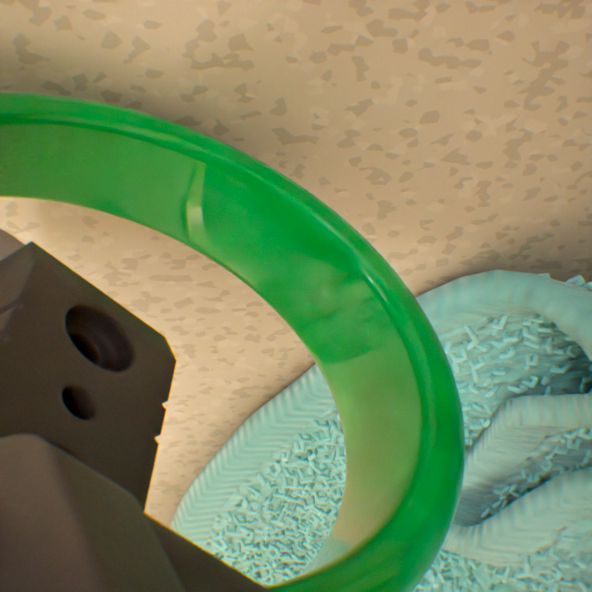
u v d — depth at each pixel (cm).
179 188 12.6
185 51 12.0
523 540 17.1
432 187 14.4
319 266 12.6
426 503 10.4
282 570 22.5
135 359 8.2
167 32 11.7
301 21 11.8
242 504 20.7
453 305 15.7
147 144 12.1
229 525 21.2
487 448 18.2
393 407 11.7
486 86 12.9
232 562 22.0
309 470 20.1
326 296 12.7
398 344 12.0
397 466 11.0
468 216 15.0
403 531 10.0
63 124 11.6
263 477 19.8
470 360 17.1
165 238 14.8
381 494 10.8
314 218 12.5
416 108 13.1
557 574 17.4
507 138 13.7
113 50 11.9
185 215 13.0
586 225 15.4
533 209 15.0
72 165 12.2
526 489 19.2
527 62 12.6
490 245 15.6
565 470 18.4
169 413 19.1
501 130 13.6
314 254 12.6
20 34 11.6
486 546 17.3
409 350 11.9
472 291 15.6
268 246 12.9
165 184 12.6
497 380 17.4
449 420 11.3
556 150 14.0
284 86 12.6
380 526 10.0
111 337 8.4
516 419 16.9
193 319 16.6
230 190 12.6
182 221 13.0
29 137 11.5
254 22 11.7
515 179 14.4
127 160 12.3
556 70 12.7
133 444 7.6
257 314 16.6
